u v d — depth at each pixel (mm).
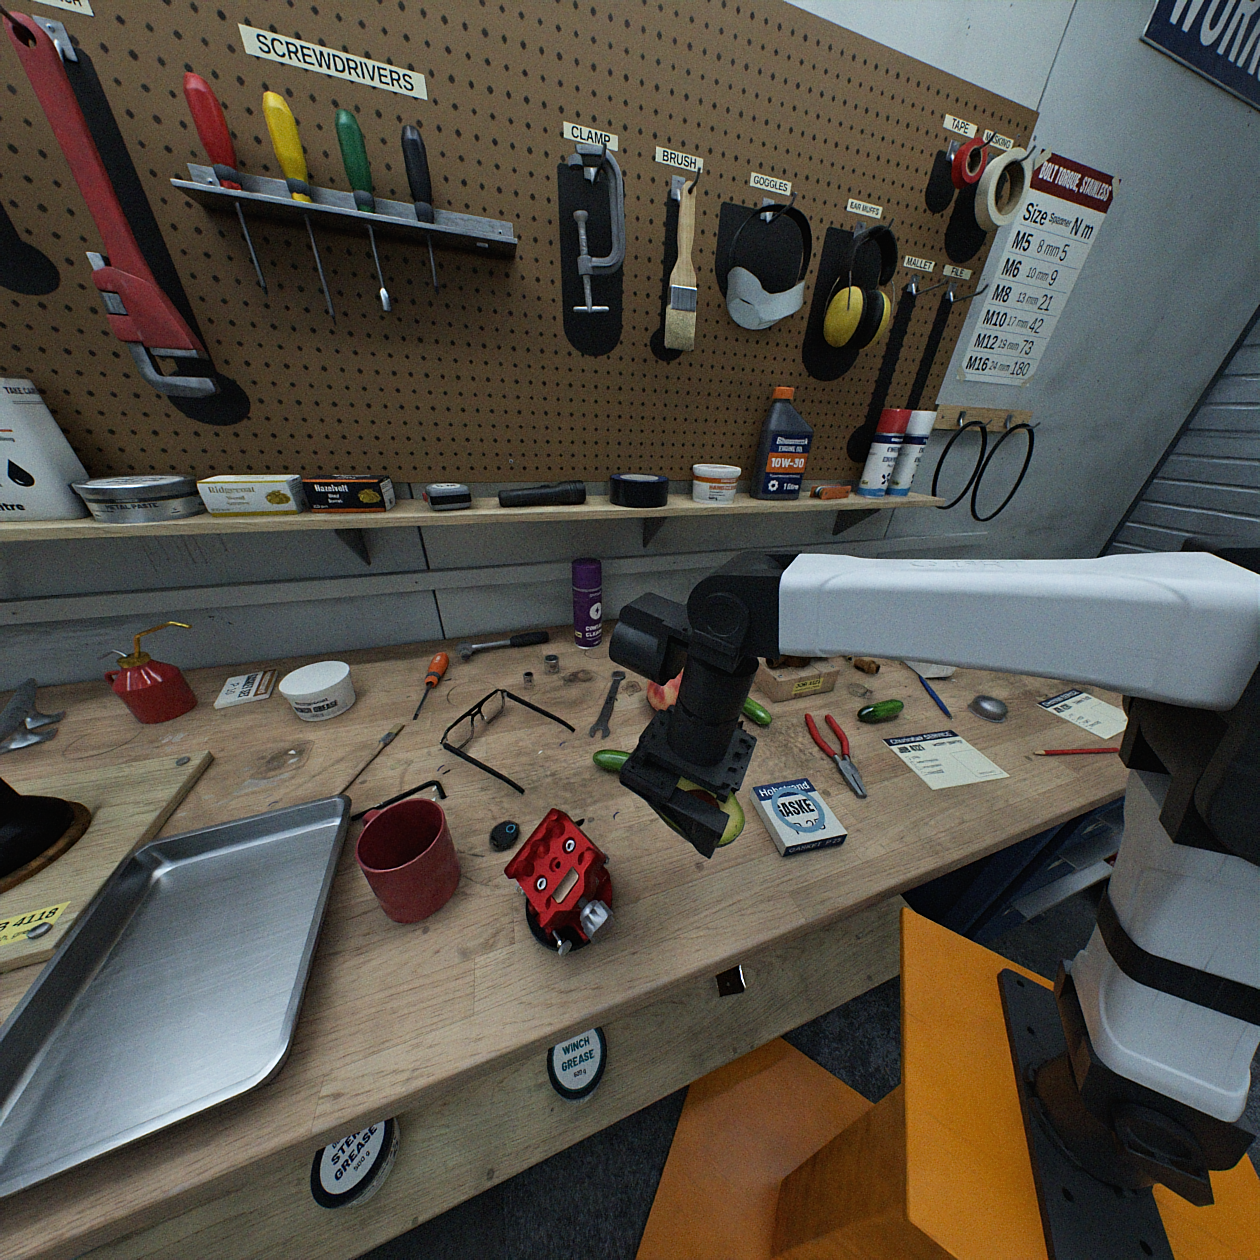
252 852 470
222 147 476
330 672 681
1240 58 878
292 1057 327
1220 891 186
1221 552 176
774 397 830
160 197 504
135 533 554
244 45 472
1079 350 1134
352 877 451
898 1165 433
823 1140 849
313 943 367
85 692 705
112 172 484
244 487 591
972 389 1078
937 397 1054
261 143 509
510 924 417
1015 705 786
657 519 868
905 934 431
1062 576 183
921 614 211
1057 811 570
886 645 226
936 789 596
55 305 517
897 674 866
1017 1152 304
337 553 776
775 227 733
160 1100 303
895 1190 424
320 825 502
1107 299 1080
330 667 694
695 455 891
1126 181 936
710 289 747
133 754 590
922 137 741
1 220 475
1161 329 1197
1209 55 854
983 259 891
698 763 345
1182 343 1255
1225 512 1423
